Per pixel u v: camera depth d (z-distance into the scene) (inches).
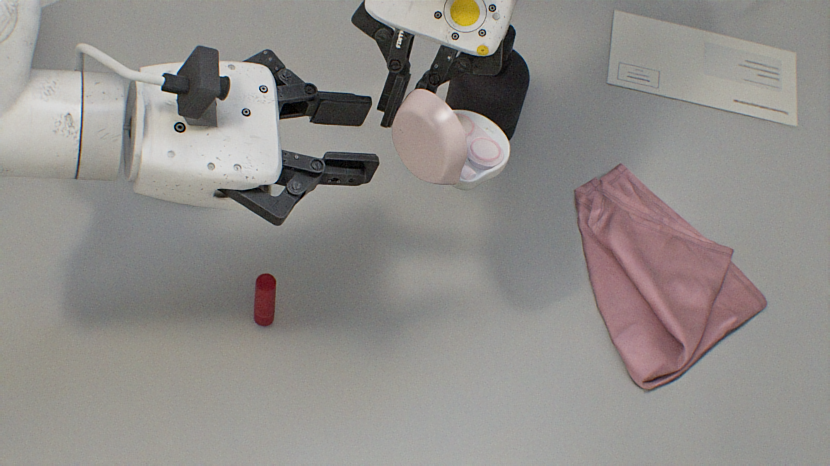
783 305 53.12
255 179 36.63
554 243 53.45
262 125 37.34
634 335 50.60
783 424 50.25
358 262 51.99
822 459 49.61
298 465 47.30
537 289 52.24
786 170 56.80
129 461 46.60
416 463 47.85
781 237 54.89
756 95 58.69
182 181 36.33
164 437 47.25
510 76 52.50
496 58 38.21
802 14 61.95
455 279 52.07
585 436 49.13
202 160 36.27
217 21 57.53
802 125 58.26
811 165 57.12
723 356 51.57
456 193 54.18
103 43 56.24
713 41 60.09
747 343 51.99
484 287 52.03
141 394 48.02
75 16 56.87
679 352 50.91
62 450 46.49
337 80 56.53
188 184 36.44
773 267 54.04
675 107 57.89
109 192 52.38
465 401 49.37
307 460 47.44
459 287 51.90
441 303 51.44
